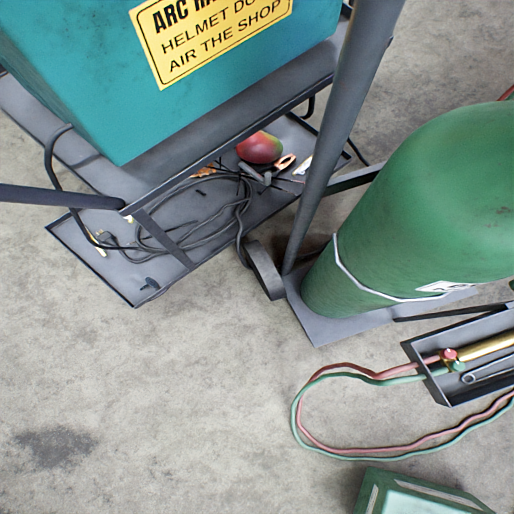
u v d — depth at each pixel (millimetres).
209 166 1074
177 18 406
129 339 1123
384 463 1034
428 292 478
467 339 627
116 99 450
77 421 1068
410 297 536
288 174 1108
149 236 1057
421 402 1073
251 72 569
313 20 555
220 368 1100
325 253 681
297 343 1116
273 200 1088
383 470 1003
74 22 343
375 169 490
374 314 1095
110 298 1154
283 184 1100
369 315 1095
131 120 496
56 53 357
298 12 520
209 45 469
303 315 1096
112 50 391
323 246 1177
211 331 1127
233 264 1178
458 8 1414
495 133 277
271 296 1007
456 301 1143
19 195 404
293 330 1125
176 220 1075
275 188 1068
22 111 605
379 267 453
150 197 555
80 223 724
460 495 951
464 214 298
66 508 1014
